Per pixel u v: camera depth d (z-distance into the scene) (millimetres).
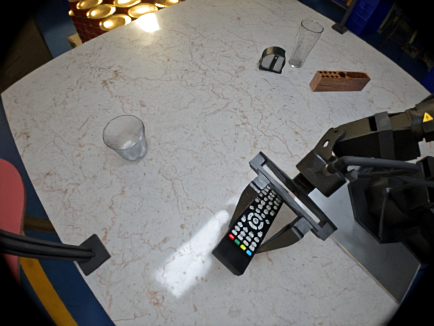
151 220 434
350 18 2197
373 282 403
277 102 609
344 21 797
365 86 682
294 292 390
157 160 496
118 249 402
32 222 599
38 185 443
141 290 373
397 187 378
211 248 418
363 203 465
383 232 436
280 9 868
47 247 252
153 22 751
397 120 248
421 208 369
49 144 493
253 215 330
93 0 1132
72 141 502
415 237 408
